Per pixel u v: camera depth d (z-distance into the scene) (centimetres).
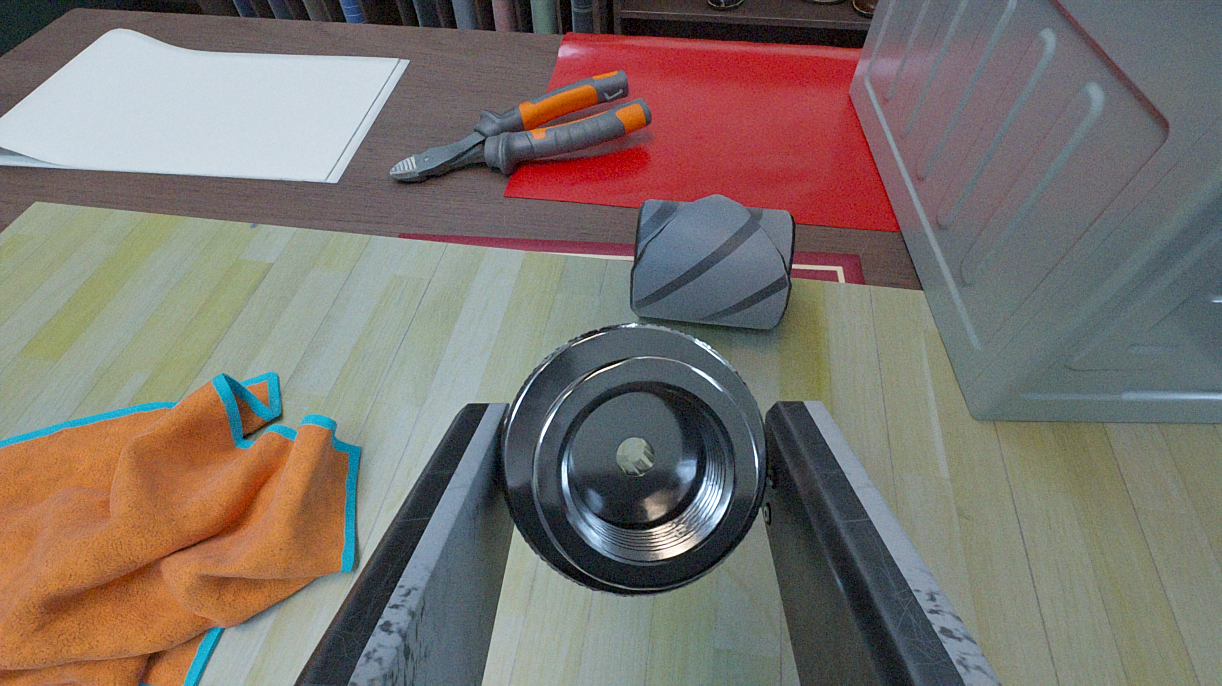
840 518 6.6
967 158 29.3
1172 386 26.4
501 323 33.2
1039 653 22.8
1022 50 25.5
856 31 184.1
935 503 26.4
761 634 23.5
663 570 7.2
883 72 39.9
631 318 33.2
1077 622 23.4
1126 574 24.4
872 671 5.1
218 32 55.0
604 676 22.7
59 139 44.0
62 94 45.8
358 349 32.4
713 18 156.5
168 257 37.1
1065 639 23.1
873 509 6.8
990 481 27.0
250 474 26.3
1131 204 19.6
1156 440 27.9
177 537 23.1
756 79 47.1
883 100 39.8
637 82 47.7
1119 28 20.1
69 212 40.0
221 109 46.9
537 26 163.5
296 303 34.6
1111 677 22.3
